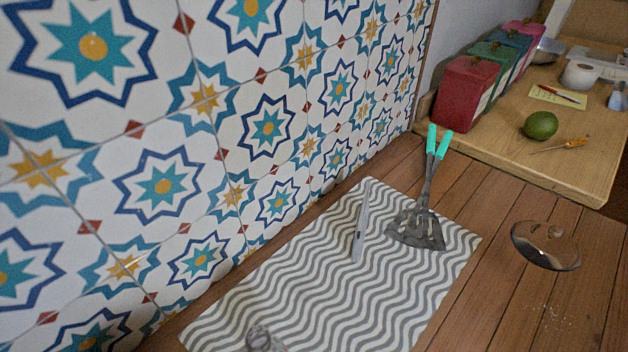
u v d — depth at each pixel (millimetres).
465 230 574
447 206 619
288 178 512
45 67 219
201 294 481
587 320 455
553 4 1220
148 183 322
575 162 718
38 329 307
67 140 249
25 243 262
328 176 614
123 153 288
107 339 380
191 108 319
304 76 425
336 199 634
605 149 754
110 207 303
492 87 769
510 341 433
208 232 427
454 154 741
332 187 649
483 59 792
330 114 517
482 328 446
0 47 197
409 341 433
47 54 216
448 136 717
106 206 300
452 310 466
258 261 529
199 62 302
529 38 874
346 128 579
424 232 562
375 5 469
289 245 551
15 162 231
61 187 262
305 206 599
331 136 553
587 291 487
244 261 529
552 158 729
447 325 449
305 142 499
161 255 382
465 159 727
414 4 553
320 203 626
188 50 289
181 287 438
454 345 430
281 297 480
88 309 340
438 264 522
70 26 218
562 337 437
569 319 456
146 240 355
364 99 578
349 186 662
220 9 293
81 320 340
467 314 461
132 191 313
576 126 827
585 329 445
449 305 471
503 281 500
